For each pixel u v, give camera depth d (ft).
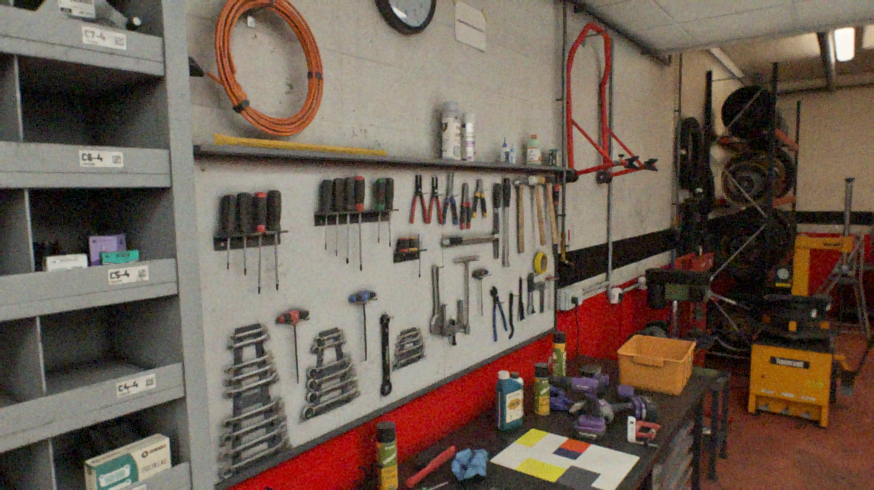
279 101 4.734
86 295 2.716
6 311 2.453
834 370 13.491
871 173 23.497
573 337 10.099
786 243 18.549
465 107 6.967
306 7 4.908
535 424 7.270
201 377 3.217
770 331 14.053
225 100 4.328
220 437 4.362
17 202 2.588
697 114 17.027
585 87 9.963
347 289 5.392
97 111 3.523
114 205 3.499
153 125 3.103
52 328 3.429
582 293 10.112
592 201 10.495
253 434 4.608
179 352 3.151
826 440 12.717
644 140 12.879
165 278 3.031
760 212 18.937
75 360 3.543
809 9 10.133
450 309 6.803
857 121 23.624
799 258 15.121
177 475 3.140
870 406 14.624
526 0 8.079
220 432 4.360
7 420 2.474
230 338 4.358
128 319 3.526
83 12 2.839
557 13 8.913
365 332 5.548
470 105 7.053
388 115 5.838
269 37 4.619
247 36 4.452
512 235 7.946
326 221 5.022
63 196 3.442
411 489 5.716
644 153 12.926
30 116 3.278
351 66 5.380
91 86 3.191
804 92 24.690
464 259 6.904
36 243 3.052
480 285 7.327
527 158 8.142
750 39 12.015
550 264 8.999
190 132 3.089
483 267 7.364
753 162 18.028
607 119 10.912
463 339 7.068
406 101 6.058
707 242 17.048
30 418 2.547
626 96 11.738
